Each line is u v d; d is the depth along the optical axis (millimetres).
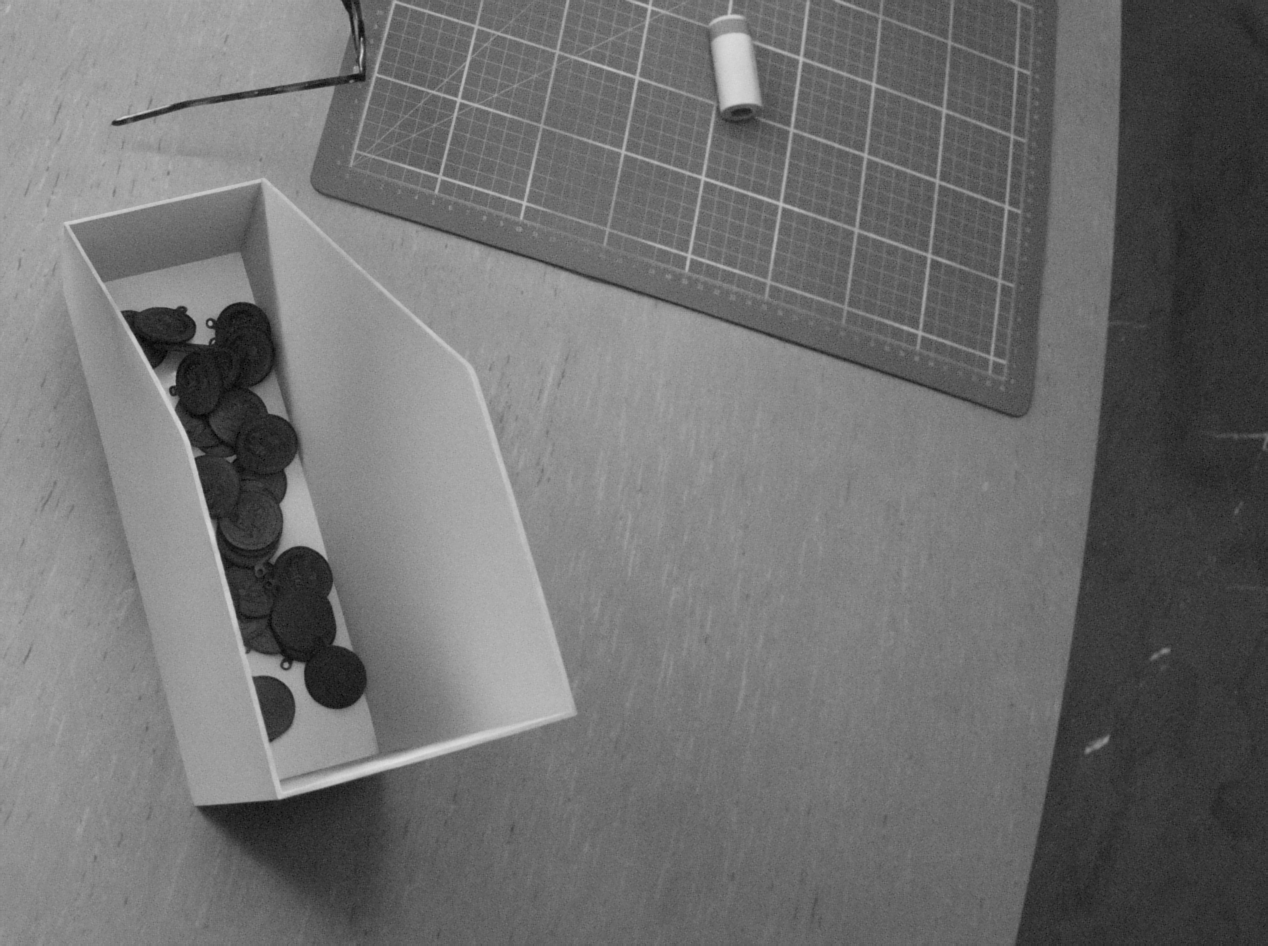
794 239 870
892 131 890
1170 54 845
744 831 778
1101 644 770
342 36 910
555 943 764
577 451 838
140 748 795
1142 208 845
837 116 893
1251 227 721
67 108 897
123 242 812
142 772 792
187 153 889
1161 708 694
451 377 543
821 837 776
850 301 859
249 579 809
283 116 895
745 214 874
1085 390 846
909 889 766
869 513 826
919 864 770
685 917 766
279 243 767
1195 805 638
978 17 914
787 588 815
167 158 888
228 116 895
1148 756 691
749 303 859
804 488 831
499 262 870
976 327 854
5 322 861
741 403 845
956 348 850
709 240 870
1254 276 709
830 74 901
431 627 640
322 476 787
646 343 856
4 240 874
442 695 646
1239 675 636
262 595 806
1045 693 795
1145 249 831
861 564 818
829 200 877
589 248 868
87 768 793
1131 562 763
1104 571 789
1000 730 789
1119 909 670
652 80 899
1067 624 806
